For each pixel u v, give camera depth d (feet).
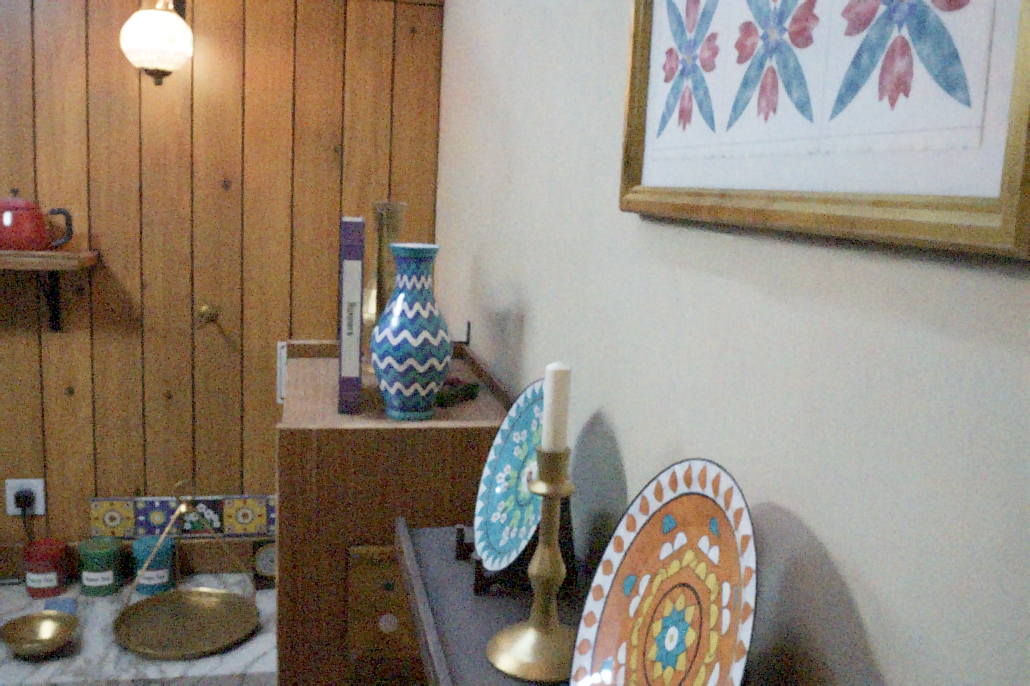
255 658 6.107
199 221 6.965
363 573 3.770
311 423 3.703
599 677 2.191
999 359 1.358
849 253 1.747
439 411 4.407
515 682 2.513
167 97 6.770
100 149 6.732
